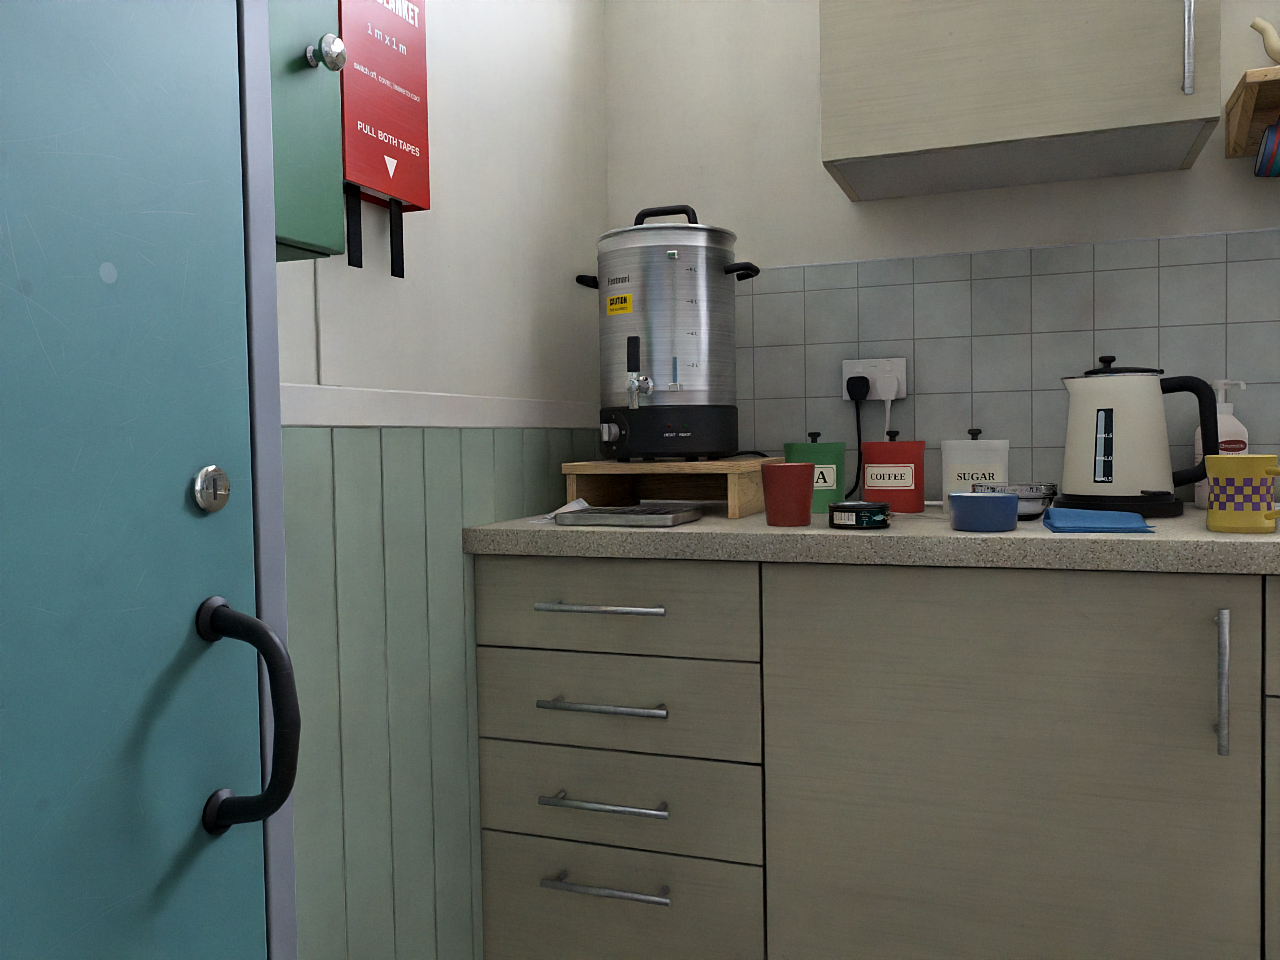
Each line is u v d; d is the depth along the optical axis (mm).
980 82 1530
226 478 476
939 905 1334
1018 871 1298
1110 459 1505
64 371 401
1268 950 1202
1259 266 1664
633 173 2051
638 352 1592
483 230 1602
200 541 466
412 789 1405
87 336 410
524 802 1546
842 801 1374
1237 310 1678
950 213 1840
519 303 1713
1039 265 1781
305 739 1199
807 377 1933
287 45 957
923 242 1858
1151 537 1223
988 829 1309
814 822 1389
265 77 507
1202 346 1698
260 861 501
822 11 1608
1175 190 1711
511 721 1548
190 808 459
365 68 1237
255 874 498
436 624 1463
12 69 381
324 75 1007
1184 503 1715
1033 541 1250
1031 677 1283
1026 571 1280
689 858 1455
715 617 1427
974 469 1597
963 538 1278
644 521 1491
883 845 1357
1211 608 1209
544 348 1800
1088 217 1760
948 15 1542
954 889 1327
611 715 1489
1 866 375
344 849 1268
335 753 1250
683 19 2001
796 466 1445
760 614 1410
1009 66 1514
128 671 428
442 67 1492
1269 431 1668
